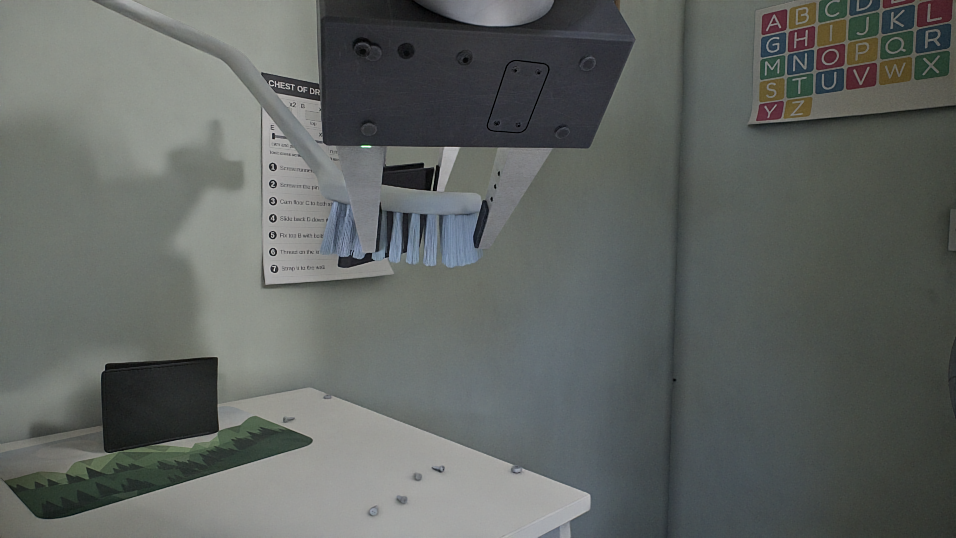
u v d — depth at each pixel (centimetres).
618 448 154.1
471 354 115.9
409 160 103.2
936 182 127.6
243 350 84.8
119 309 73.8
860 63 136.7
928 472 130.2
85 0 69.7
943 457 128.2
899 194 132.3
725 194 159.7
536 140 25.3
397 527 47.2
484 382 118.8
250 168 84.2
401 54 20.8
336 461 60.6
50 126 68.0
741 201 156.8
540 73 22.6
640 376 159.7
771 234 151.7
